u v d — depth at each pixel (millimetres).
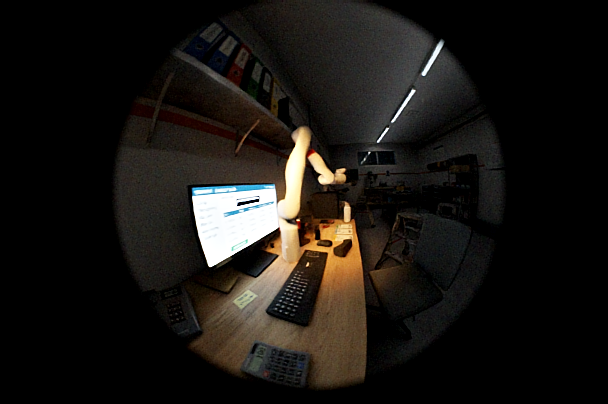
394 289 457
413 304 291
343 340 139
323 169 691
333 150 5337
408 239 897
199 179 429
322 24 463
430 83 853
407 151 4213
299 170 559
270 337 150
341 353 101
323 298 308
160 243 201
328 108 2407
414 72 821
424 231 585
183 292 158
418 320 315
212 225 333
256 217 580
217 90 276
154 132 171
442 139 2206
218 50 151
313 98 2024
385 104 1958
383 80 1266
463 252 221
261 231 607
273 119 616
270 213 705
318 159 668
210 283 292
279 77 1093
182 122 291
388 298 406
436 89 897
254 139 830
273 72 952
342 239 781
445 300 310
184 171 347
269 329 176
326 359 90
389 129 3208
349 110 2443
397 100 1700
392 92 1506
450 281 231
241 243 458
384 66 956
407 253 1251
